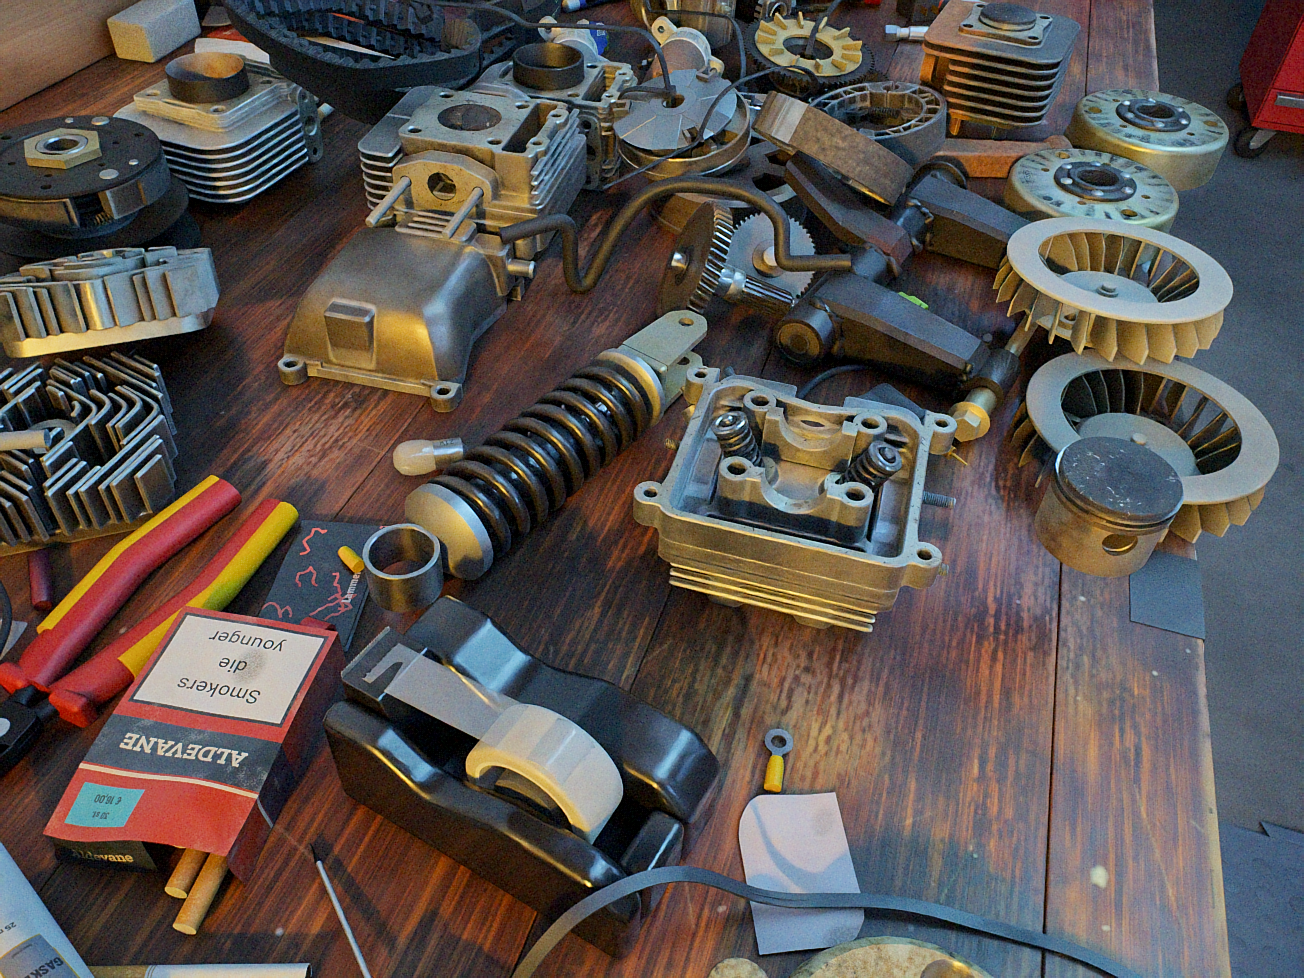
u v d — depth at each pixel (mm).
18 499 455
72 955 330
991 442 560
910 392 589
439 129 625
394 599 437
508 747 342
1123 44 997
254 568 463
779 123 639
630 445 547
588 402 499
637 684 436
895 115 774
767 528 463
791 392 511
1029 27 776
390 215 628
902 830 392
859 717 428
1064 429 523
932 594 479
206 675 402
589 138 716
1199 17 3717
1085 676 448
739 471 461
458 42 714
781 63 843
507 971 349
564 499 490
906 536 430
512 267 609
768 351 613
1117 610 476
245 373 579
